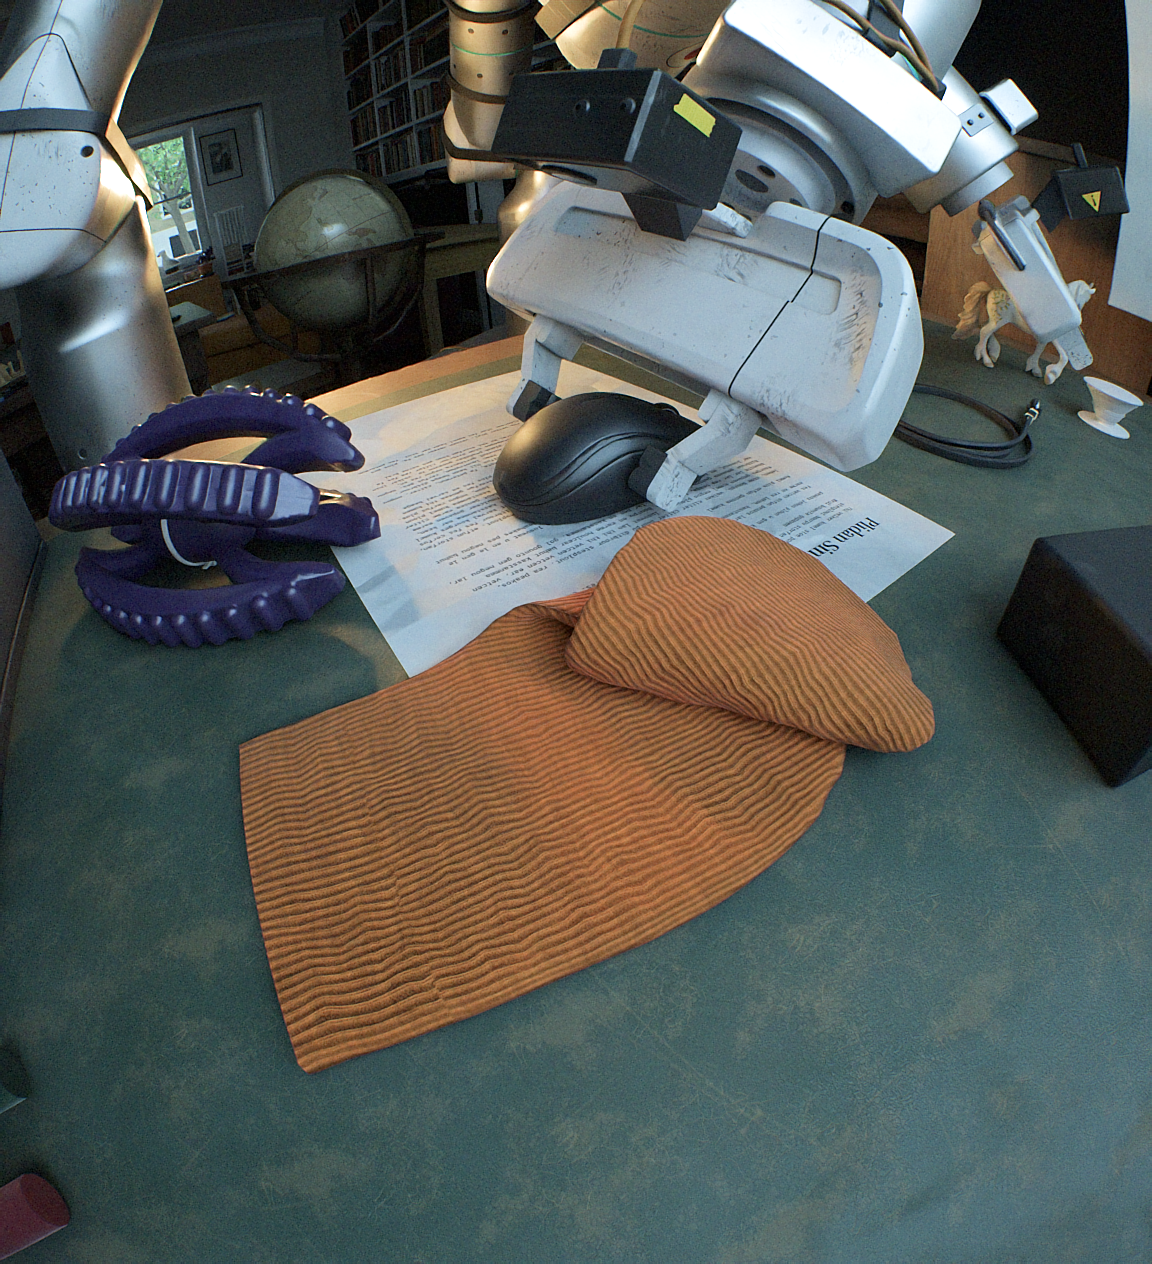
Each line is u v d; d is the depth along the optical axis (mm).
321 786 141
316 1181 70
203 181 5053
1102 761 122
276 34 2834
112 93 189
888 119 144
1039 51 802
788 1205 65
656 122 128
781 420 182
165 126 2859
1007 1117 67
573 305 230
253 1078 86
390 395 382
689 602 155
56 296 278
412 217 3800
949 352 448
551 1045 95
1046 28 734
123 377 318
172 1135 72
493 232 1576
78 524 182
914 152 148
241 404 198
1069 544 141
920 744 128
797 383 175
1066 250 462
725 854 122
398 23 2465
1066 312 242
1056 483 254
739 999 99
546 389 250
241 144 5069
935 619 179
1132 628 112
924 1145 68
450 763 145
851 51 134
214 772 148
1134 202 307
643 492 216
